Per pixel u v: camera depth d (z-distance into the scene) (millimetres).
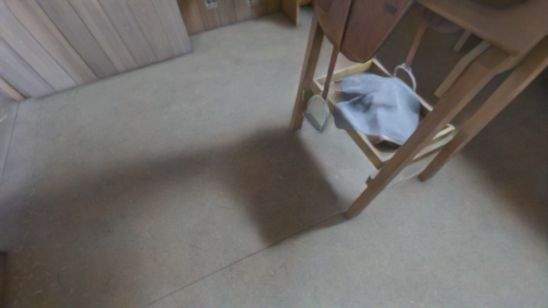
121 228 1056
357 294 882
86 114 1467
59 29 1341
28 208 1127
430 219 1027
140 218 1079
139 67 1716
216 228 1041
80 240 1033
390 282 900
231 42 1848
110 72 1635
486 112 694
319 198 1102
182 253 987
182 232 1037
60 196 1156
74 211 1110
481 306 847
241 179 1172
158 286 922
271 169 1198
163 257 981
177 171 1212
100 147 1317
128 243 1018
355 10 636
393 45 1748
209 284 919
